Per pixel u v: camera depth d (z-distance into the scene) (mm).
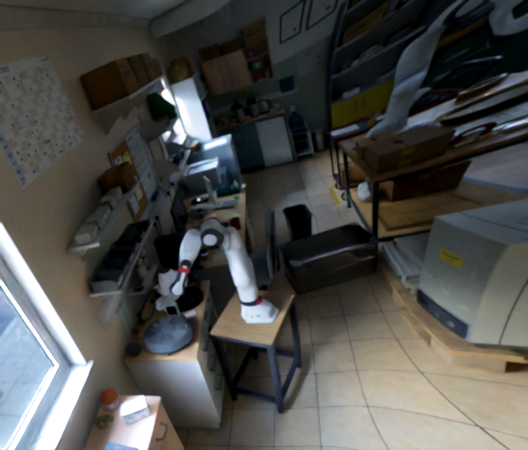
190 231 1952
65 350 1889
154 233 3152
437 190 3099
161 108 3453
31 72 1807
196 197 3841
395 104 3019
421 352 2147
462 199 2890
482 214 1839
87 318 1965
